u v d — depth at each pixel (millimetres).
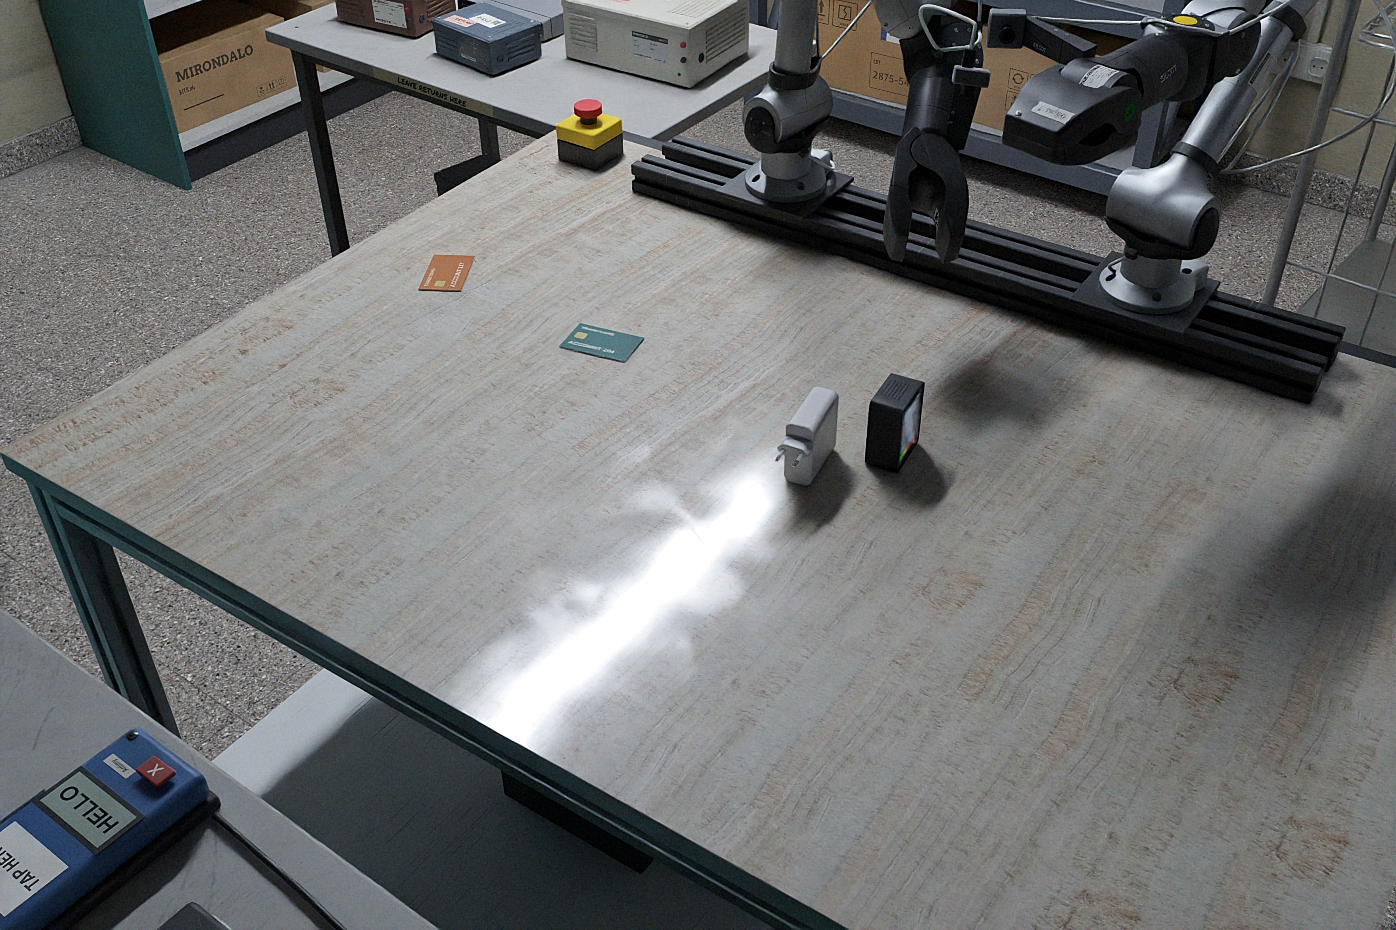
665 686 1203
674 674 1214
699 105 2371
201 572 1342
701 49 2404
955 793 1110
